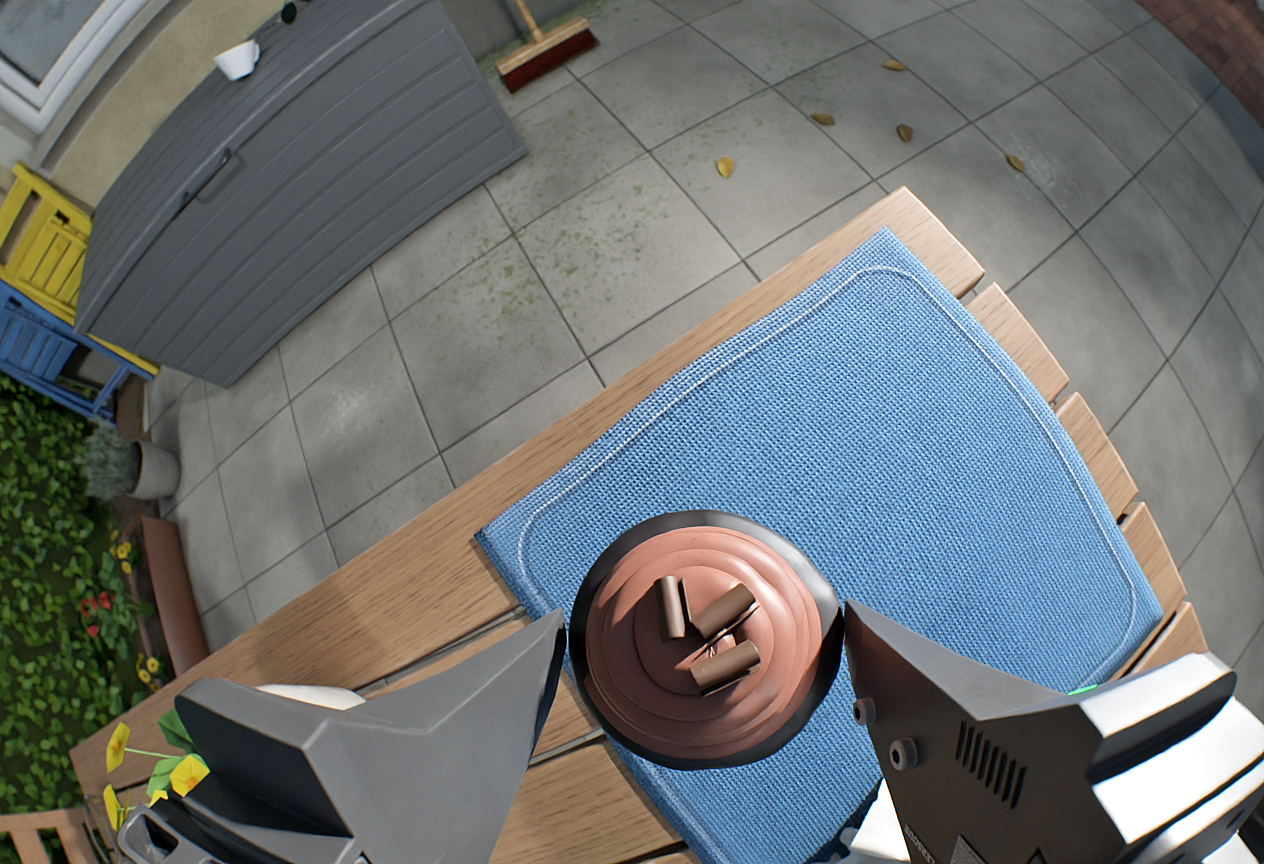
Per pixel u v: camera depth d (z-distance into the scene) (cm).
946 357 24.5
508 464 29.0
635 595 10.0
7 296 95.0
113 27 76.3
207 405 141.9
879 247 27.1
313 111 87.5
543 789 23.1
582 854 21.3
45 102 78.2
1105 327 82.8
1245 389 64.7
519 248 124.2
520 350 115.9
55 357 122.5
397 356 124.4
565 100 136.3
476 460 111.0
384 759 5.2
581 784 22.8
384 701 7.0
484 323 120.4
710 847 20.0
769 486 25.2
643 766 22.3
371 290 133.2
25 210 86.8
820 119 114.3
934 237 26.5
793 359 26.6
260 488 125.5
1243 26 78.3
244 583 118.9
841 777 19.7
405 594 28.3
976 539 21.6
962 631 20.4
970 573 21.2
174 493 136.3
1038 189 95.6
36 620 91.6
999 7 112.8
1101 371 81.0
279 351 137.8
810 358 26.4
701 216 114.6
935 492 22.9
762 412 26.3
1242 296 69.3
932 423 23.8
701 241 112.8
